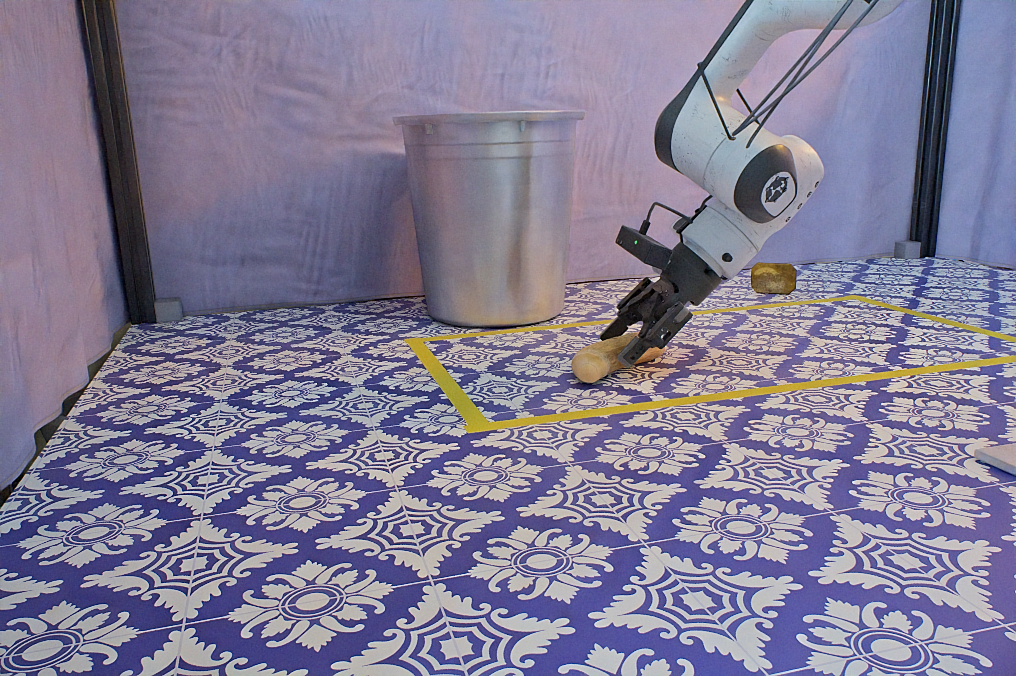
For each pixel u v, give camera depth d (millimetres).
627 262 1733
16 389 824
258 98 1471
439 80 1543
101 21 1342
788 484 729
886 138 1832
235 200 1496
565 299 1547
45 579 612
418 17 1514
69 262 1081
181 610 565
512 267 1300
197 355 1229
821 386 993
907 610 539
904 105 1831
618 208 1704
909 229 1908
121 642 532
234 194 1493
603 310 1444
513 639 520
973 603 545
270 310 1533
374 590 581
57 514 718
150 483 775
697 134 979
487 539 647
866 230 1863
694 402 950
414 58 1528
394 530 667
